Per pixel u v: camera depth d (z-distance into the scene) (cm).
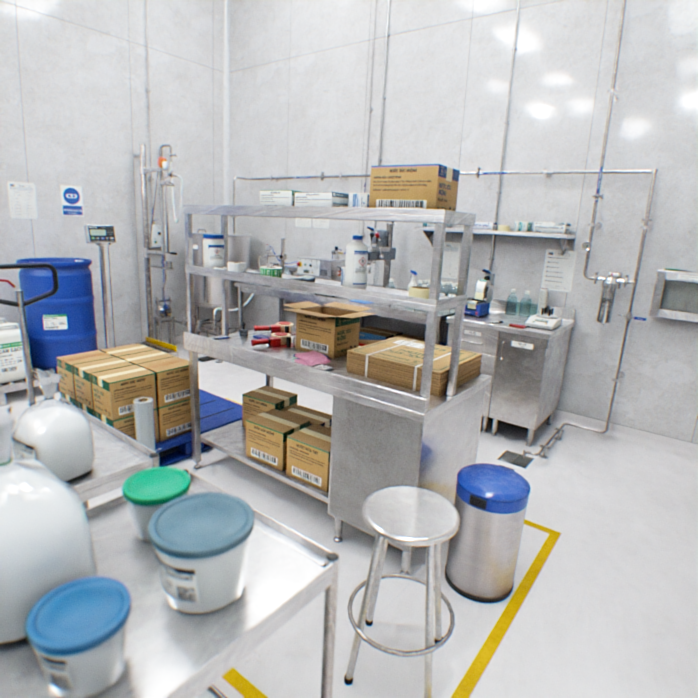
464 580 197.8
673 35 306.7
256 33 525.9
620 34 307.8
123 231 503.3
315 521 246.9
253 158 560.8
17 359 376.0
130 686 63.5
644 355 351.3
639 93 324.6
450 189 179.9
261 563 89.6
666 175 323.8
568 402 390.9
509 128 382.1
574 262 370.0
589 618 189.6
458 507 197.3
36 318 393.1
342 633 178.1
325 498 233.8
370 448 205.7
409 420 191.0
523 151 378.8
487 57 382.4
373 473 207.0
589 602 198.3
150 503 90.0
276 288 473.7
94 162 465.8
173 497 92.0
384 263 446.6
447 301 182.2
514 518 187.6
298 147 517.1
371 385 197.1
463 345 361.7
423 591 201.6
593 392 377.7
